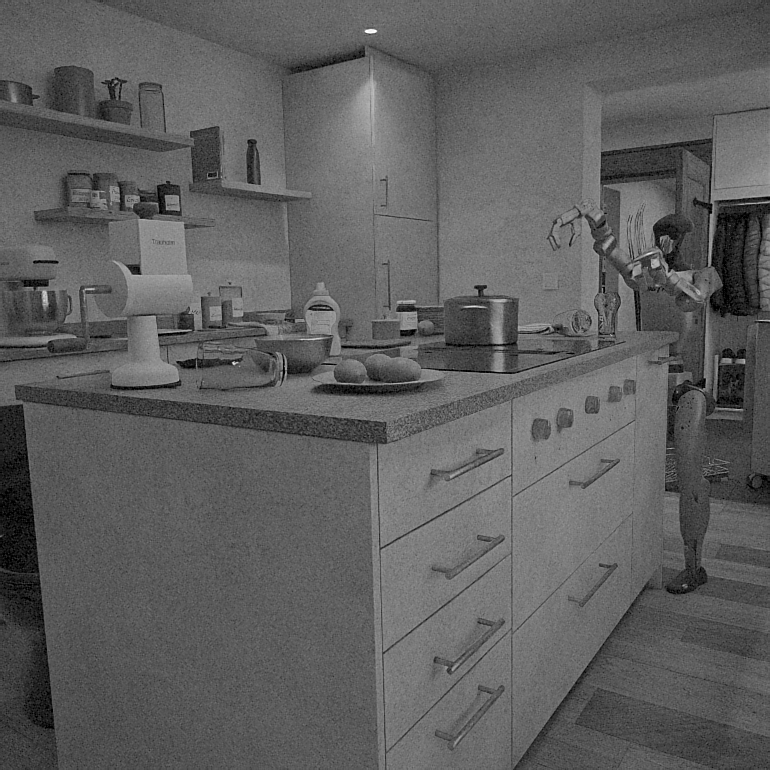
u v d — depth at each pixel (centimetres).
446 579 119.4
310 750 112.5
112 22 304.4
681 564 279.4
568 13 324.2
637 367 213.1
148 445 124.6
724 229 542.8
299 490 106.5
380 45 361.0
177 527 123.2
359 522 101.0
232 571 117.0
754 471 376.0
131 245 132.6
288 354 148.0
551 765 165.4
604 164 579.9
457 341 206.7
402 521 106.6
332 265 389.3
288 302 407.4
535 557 152.8
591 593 173.6
